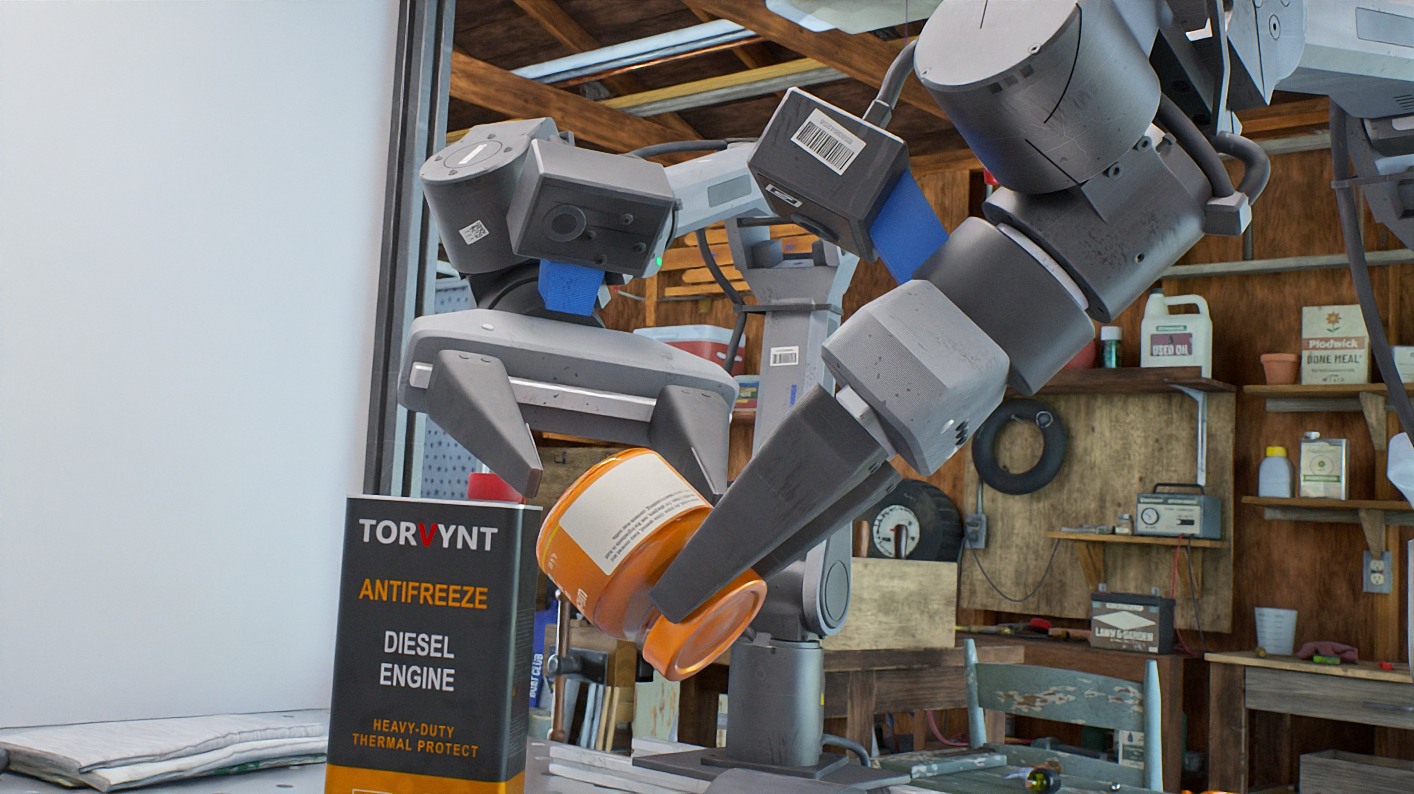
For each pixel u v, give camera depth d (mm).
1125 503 4703
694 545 490
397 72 1438
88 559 1188
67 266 1181
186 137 1266
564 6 5413
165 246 1248
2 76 1144
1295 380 4302
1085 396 4837
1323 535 4377
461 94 5018
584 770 1068
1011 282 487
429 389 654
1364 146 725
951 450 552
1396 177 714
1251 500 4258
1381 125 705
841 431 464
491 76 5118
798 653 1007
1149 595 4258
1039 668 2746
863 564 2798
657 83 5715
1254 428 4550
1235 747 3981
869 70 4545
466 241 737
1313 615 4370
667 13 5270
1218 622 4461
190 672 1256
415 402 667
